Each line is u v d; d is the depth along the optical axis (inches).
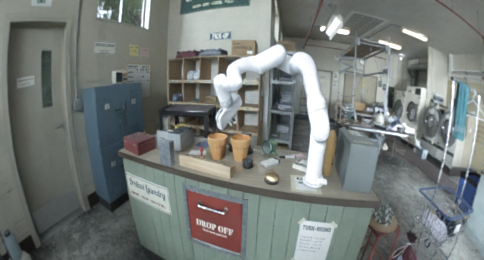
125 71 82.15
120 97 73.19
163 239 48.78
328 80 313.02
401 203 83.60
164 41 122.88
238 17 109.76
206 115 79.14
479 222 28.36
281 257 38.31
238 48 98.73
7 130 20.94
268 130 124.31
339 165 39.39
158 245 50.43
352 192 32.94
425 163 136.62
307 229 35.15
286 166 44.80
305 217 34.83
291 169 43.26
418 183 101.84
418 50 180.84
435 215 38.59
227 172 37.57
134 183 47.14
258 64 32.92
